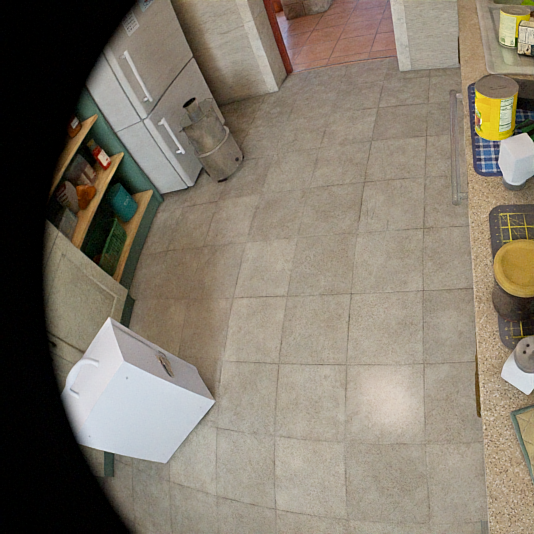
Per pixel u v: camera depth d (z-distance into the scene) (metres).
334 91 2.208
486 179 0.653
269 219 1.720
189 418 1.169
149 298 1.499
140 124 1.306
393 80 2.241
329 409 1.311
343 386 1.356
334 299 1.524
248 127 2.081
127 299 1.421
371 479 1.194
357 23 2.728
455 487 1.191
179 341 1.402
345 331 1.460
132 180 1.578
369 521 1.117
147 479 1.063
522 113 0.737
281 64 2.237
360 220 1.710
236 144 1.845
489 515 0.409
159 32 1.190
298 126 2.049
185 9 1.458
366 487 1.179
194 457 1.159
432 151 1.915
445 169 1.854
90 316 1.078
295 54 2.517
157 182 1.702
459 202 0.877
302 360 1.397
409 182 1.815
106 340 0.802
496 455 0.447
